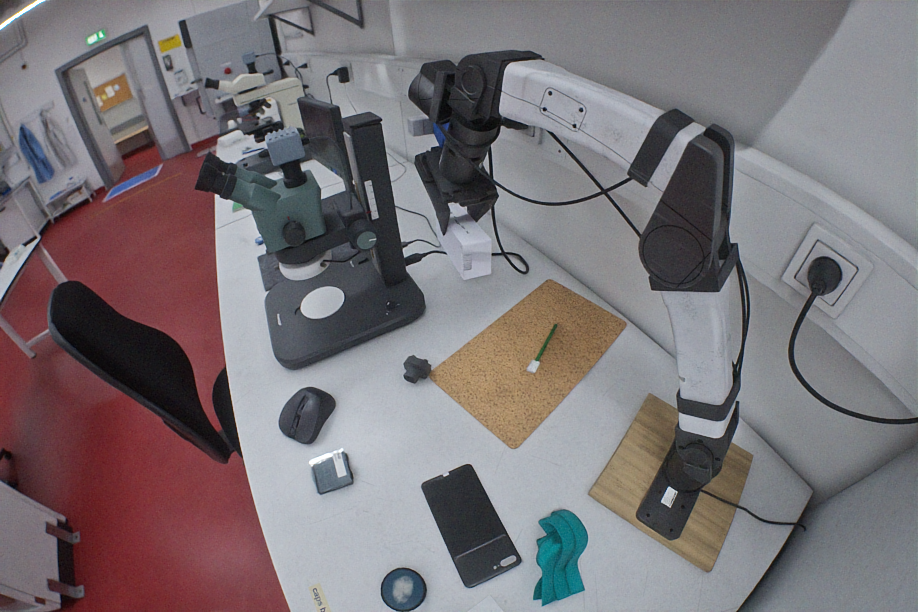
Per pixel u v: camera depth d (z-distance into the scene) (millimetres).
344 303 712
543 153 600
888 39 131
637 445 487
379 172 567
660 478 438
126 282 2203
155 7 3025
